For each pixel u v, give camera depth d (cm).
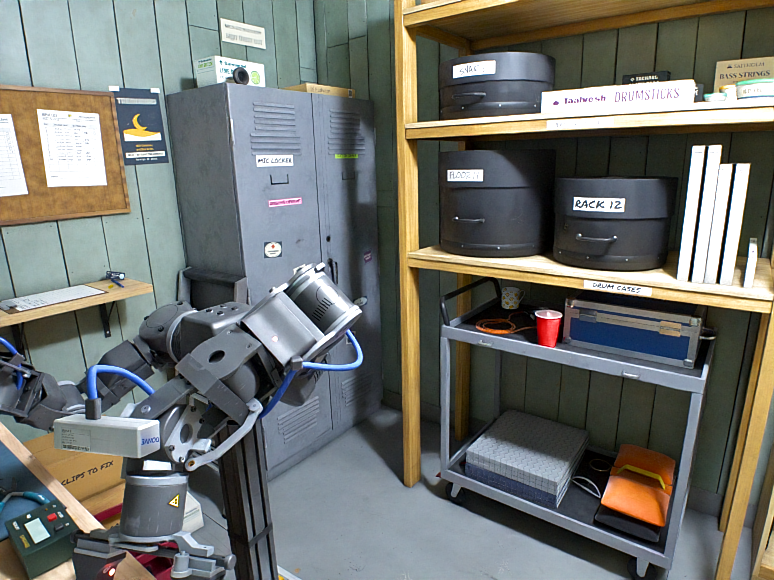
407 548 188.7
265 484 91.7
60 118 176.4
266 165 202.2
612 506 169.5
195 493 223.7
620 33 181.1
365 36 251.1
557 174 208.0
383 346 293.0
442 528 198.8
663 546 163.8
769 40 155.0
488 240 178.2
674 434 202.0
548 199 181.7
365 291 267.2
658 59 175.7
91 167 187.5
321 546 190.8
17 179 168.3
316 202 228.3
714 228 133.1
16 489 88.2
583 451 209.2
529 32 196.9
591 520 177.7
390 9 238.4
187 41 212.6
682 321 150.1
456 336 187.5
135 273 209.2
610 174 195.0
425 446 257.6
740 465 139.3
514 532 195.2
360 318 266.9
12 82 164.0
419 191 252.5
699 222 147.0
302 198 221.0
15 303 164.7
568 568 176.4
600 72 188.5
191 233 219.9
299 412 237.8
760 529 167.2
